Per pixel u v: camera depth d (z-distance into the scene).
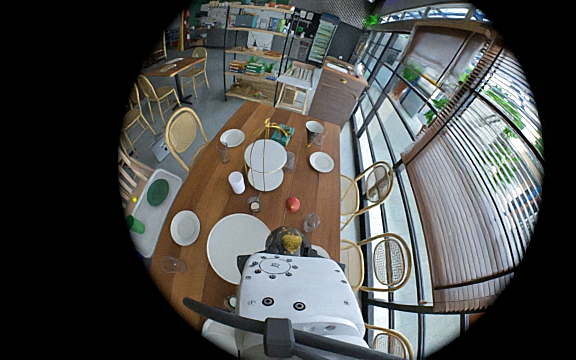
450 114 0.710
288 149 0.936
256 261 0.109
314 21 3.815
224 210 0.562
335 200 0.828
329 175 0.926
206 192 0.567
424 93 4.548
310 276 0.104
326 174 0.922
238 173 0.604
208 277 0.357
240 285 0.074
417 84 4.980
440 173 0.704
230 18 3.138
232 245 0.425
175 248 0.347
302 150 0.975
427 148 0.838
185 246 0.379
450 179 0.652
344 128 2.718
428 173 0.797
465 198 0.511
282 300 0.068
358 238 1.489
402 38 4.089
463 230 0.480
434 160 0.771
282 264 0.115
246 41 3.705
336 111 2.142
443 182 0.661
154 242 0.297
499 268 0.238
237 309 0.052
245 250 0.435
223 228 0.446
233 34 3.389
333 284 0.098
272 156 0.634
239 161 0.748
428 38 0.864
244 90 1.999
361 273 0.858
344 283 0.104
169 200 0.450
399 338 0.365
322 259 0.144
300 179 0.832
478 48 0.442
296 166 0.877
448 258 0.481
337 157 1.052
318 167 0.924
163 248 0.312
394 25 1.660
